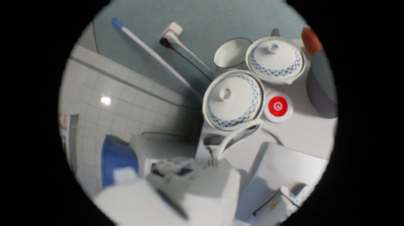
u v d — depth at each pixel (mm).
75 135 358
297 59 84
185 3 191
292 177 77
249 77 146
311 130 84
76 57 296
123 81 718
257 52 136
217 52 253
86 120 479
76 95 383
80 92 414
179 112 1279
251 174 136
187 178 51
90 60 439
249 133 167
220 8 192
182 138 1334
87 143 467
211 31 304
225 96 154
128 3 149
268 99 149
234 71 168
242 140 166
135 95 857
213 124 172
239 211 105
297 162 82
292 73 92
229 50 255
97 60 497
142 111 923
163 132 1086
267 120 150
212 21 255
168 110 1158
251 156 149
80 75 388
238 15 199
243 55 219
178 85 967
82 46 305
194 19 260
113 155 374
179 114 1281
